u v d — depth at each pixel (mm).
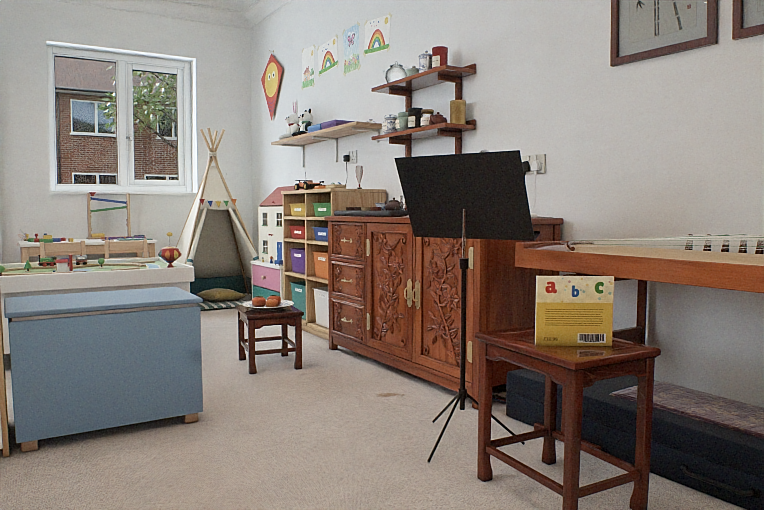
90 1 4812
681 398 1931
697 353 2106
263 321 2917
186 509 1576
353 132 3940
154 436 2091
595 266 1956
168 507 1585
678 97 2127
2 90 4534
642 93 2248
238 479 1760
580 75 2484
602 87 2397
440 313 2563
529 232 1890
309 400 2507
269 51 5226
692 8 2059
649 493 1659
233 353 3326
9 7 4519
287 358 3219
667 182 2179
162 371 2146
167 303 2144
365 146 3942
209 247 5246
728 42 1966
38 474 1768
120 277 3100
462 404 2030
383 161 3768
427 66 3121
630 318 2333
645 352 1502
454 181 1959
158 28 5138
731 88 1967
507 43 2828
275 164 5201
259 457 1921
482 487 1711
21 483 1705
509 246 2429
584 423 1994
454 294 2478
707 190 2054
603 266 1929
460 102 3011
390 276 2875
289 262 4152
